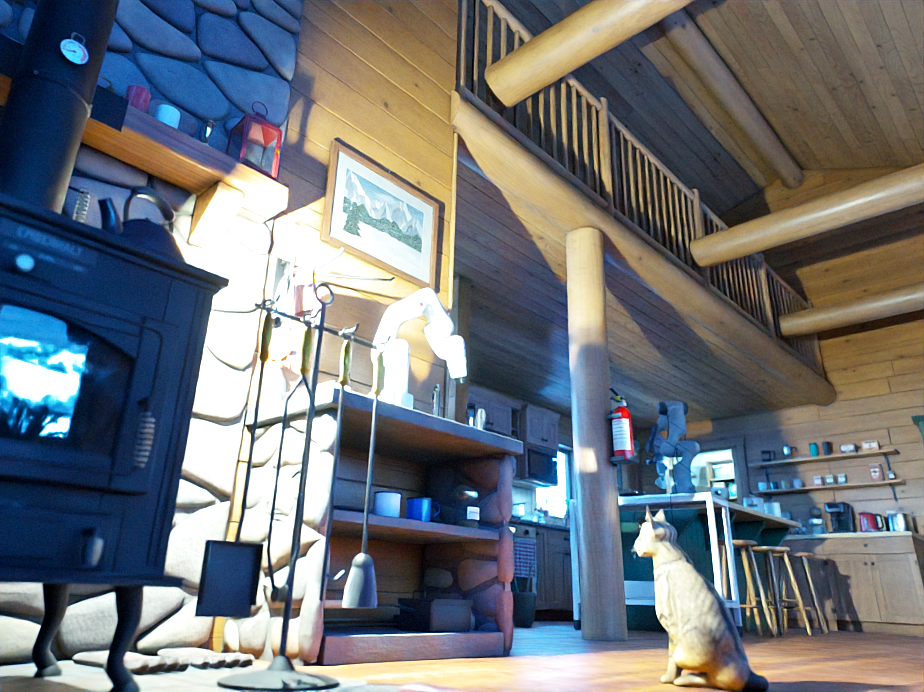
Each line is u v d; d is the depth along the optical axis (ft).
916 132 23.876
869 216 16.151
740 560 19.116
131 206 6.563
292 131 8.600
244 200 7.155
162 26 7.294
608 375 12.992
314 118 8.944
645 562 16.549
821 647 11.156
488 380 24.443
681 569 5.255
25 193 4.574
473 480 8.280
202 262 7.110
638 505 16.046
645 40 22.414
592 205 14.061
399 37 10.728
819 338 26.507
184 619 6.048
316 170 8.750
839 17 19.653
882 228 26.094
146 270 4.141
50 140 4.777
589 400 12.637
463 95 11.841
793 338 24.382
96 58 5.242
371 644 6.022
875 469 23.535
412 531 6.968
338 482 7.871
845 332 25.922
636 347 20.850
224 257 7.229
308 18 9.294
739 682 4.677
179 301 4.253
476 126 11.511
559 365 22.650
